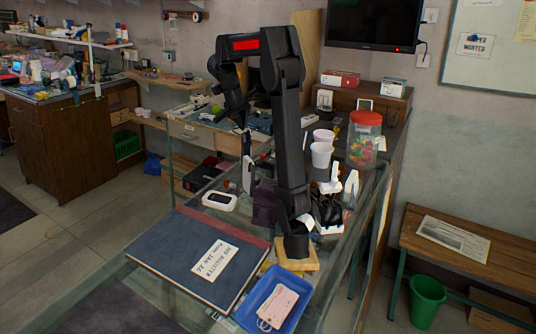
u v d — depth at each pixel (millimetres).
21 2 4014
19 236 2285
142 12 2795
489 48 1487
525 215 1583
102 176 2889
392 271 1991
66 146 2555
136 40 2937
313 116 1549
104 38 3024
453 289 1870
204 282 668
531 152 1507
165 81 2526
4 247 2187
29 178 2770
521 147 1524
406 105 1495
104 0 2932
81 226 2381
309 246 768
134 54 2954
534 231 1579
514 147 1539
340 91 1658
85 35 3084
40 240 2248
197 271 694
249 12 2185
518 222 1607
